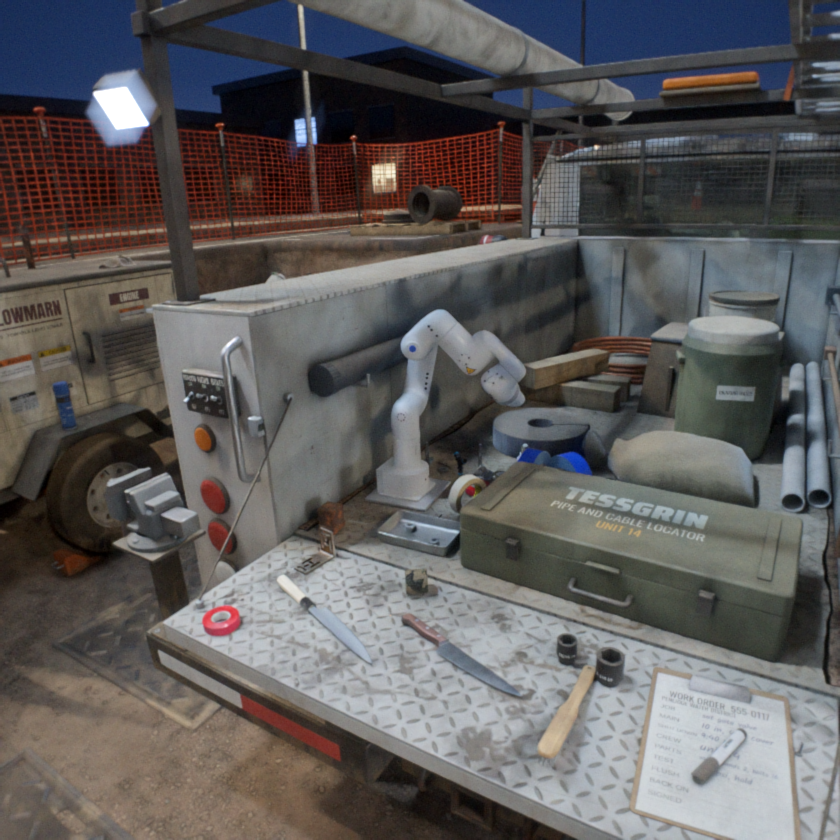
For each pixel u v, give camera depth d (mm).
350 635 1221
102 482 3088
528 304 2849
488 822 1286
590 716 1010
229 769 1904
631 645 1170
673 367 2299
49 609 2724
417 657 1166
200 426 1611
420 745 971
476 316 2399
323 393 1585
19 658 2411
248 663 1164
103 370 3158
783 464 1838
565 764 923
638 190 3074
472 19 1873
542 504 1415
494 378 1618
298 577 1436
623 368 3046
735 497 1621
